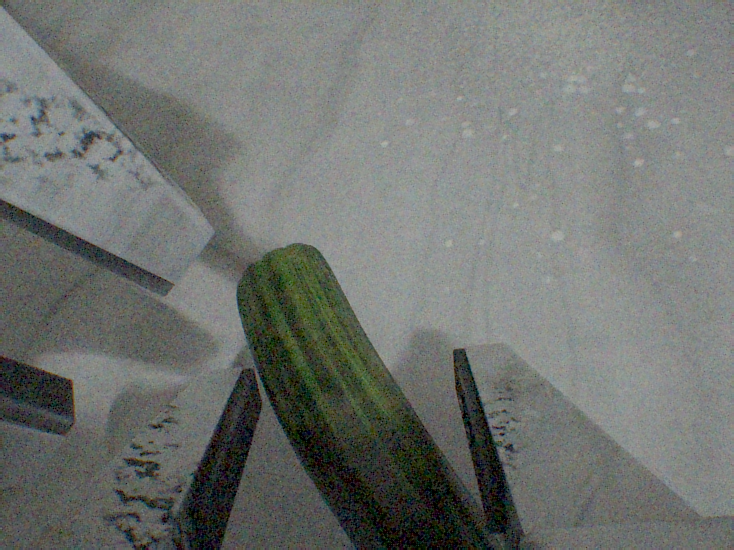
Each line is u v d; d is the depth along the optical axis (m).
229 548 0.123
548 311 0.145
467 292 0.153
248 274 0.094
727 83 0.187
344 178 0.191
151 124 0.232
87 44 0.289
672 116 0.181
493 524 0.070
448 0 0.252
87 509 0.068
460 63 0.220
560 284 0.150
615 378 0.131
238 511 0.127
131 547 0.061
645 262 0.149
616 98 0.192
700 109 0.181
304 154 0.202
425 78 0.218
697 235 0.152
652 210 0.159
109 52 0.279
